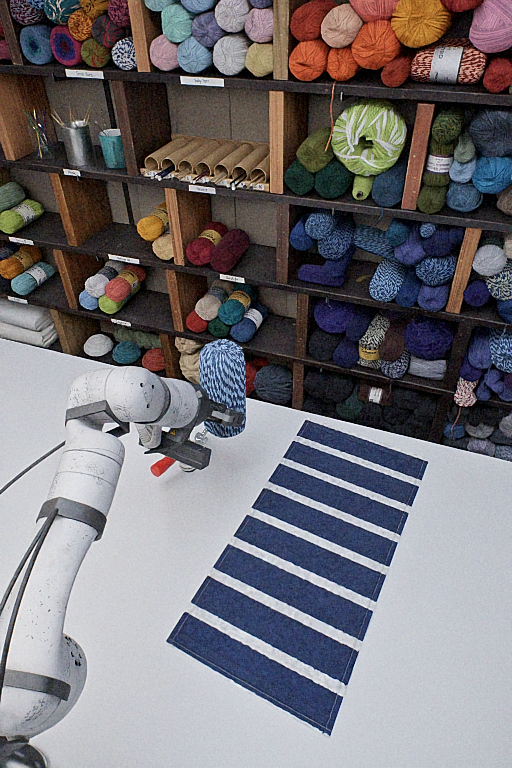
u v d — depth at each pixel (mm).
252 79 1283
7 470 1184
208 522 1068
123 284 1922
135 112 1491
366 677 842
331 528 1046
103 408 620
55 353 1507
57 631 485
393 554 1000
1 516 1091
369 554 1001
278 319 1965
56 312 2104
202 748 775
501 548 1008
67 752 775
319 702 813
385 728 789
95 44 1373
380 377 1708
